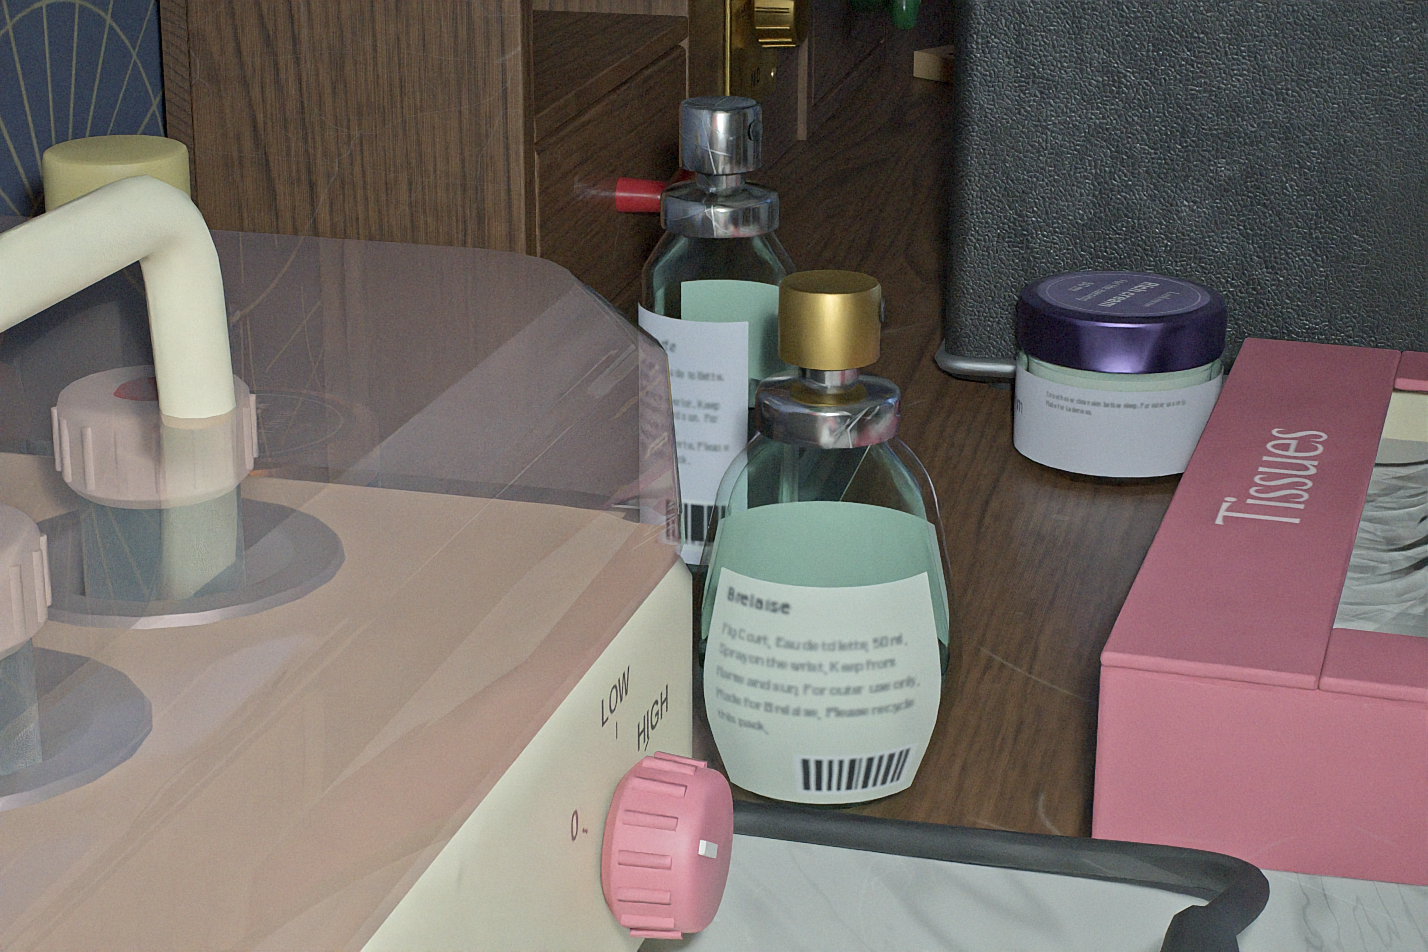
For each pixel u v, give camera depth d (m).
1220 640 0.490
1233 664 0.479
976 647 0.648
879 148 1.184
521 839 0.325
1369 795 0.478
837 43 1.251
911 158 1.165
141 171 0.574
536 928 0.334
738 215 0.644
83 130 0.810
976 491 0.755
